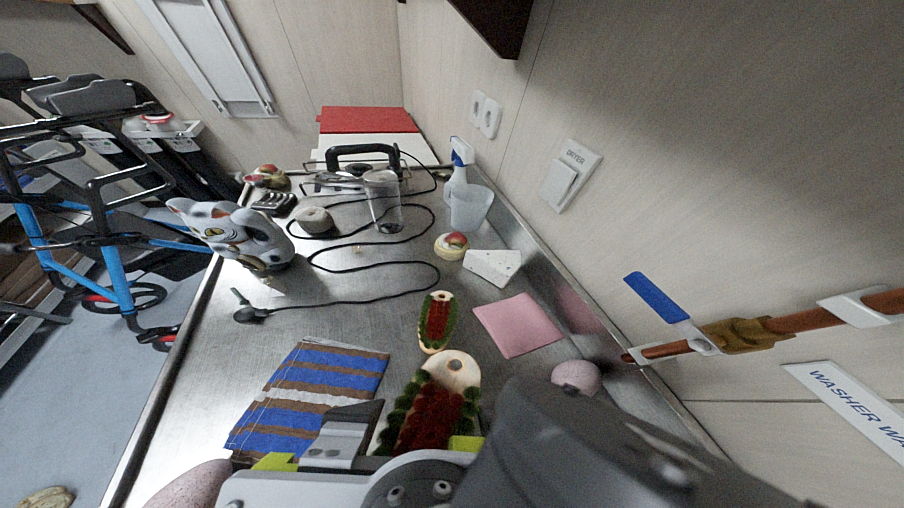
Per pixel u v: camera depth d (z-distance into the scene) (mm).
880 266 154
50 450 882
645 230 289
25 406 964
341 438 128
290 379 341
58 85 555
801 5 160
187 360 360
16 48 1063
